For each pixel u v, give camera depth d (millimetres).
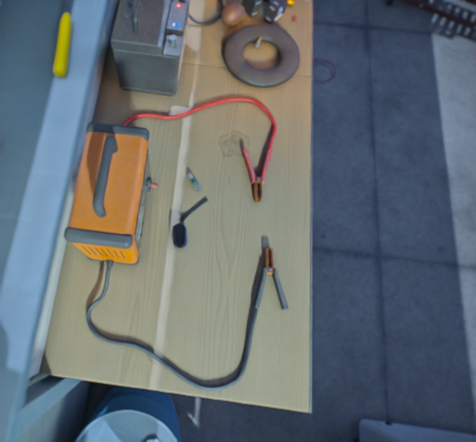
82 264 806
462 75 2012
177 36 799
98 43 403
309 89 937
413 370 1565
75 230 583
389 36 2095
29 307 313
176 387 730
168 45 792
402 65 2035
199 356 747
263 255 809
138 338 759
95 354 750
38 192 344
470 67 2028
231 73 942
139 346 744
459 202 1791
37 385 710
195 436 1496
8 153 357
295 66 928
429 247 1725
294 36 988
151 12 794
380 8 2157
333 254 1718
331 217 1773
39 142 360
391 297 1657
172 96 934
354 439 1480
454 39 2086
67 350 752
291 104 925
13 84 381
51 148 358
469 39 2085
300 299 780
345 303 1651
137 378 736
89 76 384
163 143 894
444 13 2048
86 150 629
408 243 1732
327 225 1761
